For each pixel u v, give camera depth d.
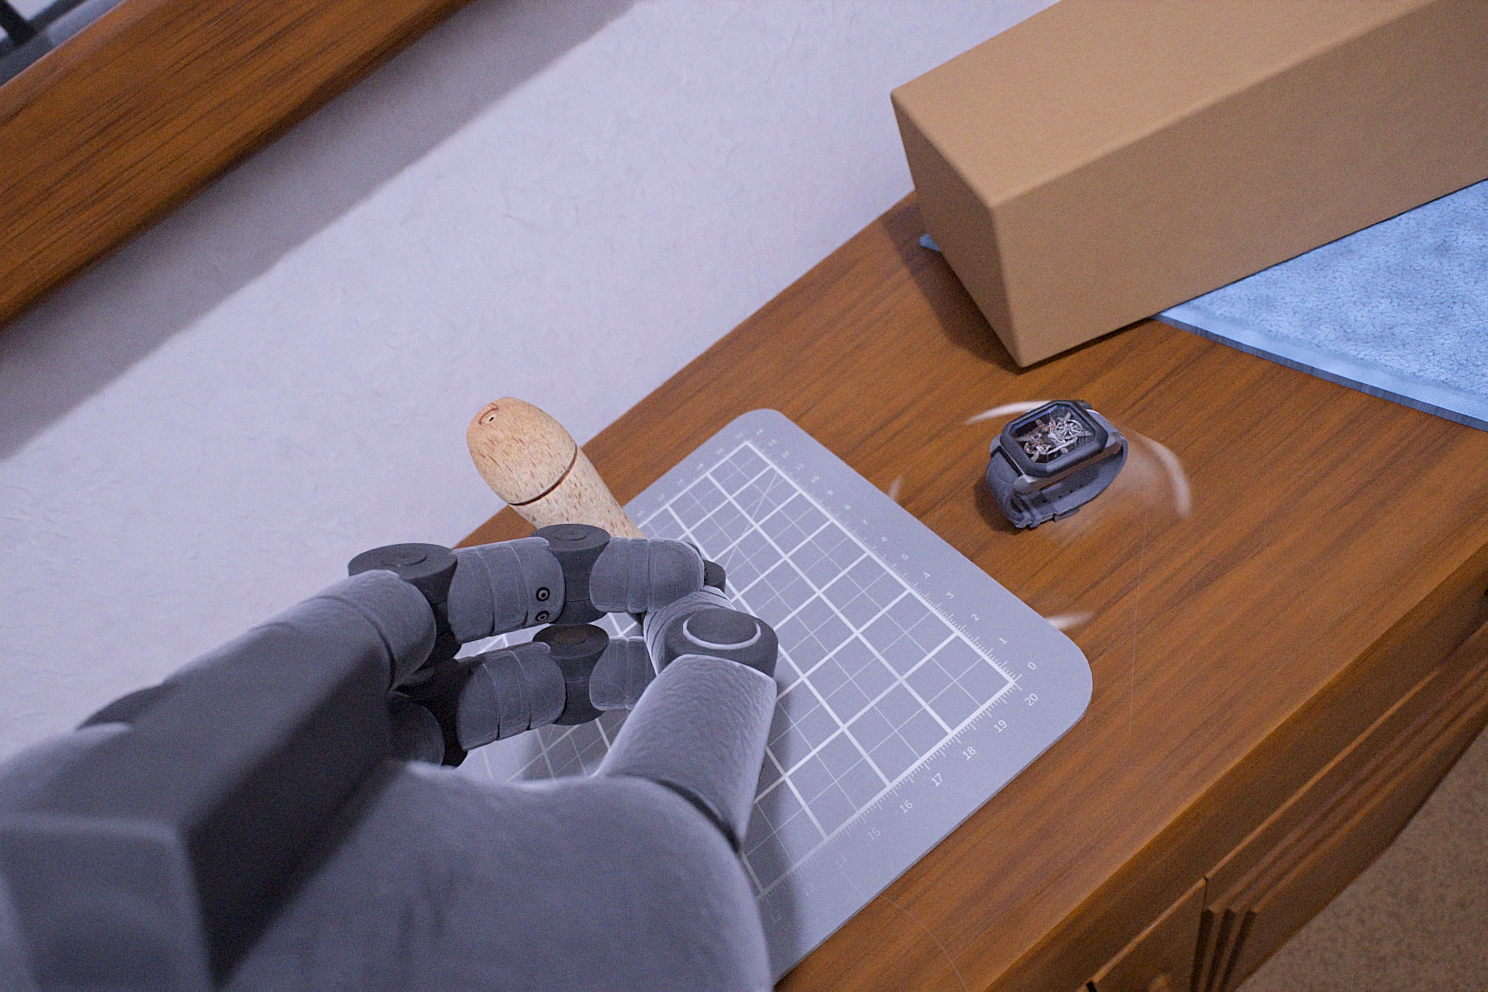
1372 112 0.235
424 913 0.067
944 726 0.221
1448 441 0.212
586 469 0.237
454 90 0.317
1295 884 0.397
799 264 0.448
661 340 0.429
